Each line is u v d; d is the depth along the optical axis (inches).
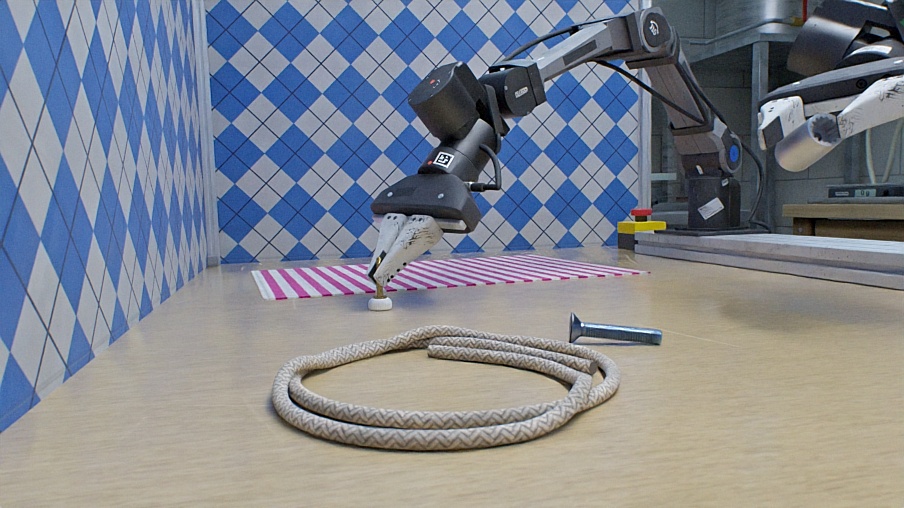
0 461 11.46
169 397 14.93
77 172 18.36
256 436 12.26
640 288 30.14
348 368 17.05
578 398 12.45
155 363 18.20
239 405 14.18
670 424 12.33
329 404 13.10
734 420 12.47
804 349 17.88
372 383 15.59
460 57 51.33
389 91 50.20
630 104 55.13
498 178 26.11
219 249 47.90
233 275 40.23
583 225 54.96
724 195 42.25
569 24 53.28
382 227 27.29
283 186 48.86
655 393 14.25
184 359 18.57
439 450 11.33
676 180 123.82
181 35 39.86
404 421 12.28
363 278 36.04
